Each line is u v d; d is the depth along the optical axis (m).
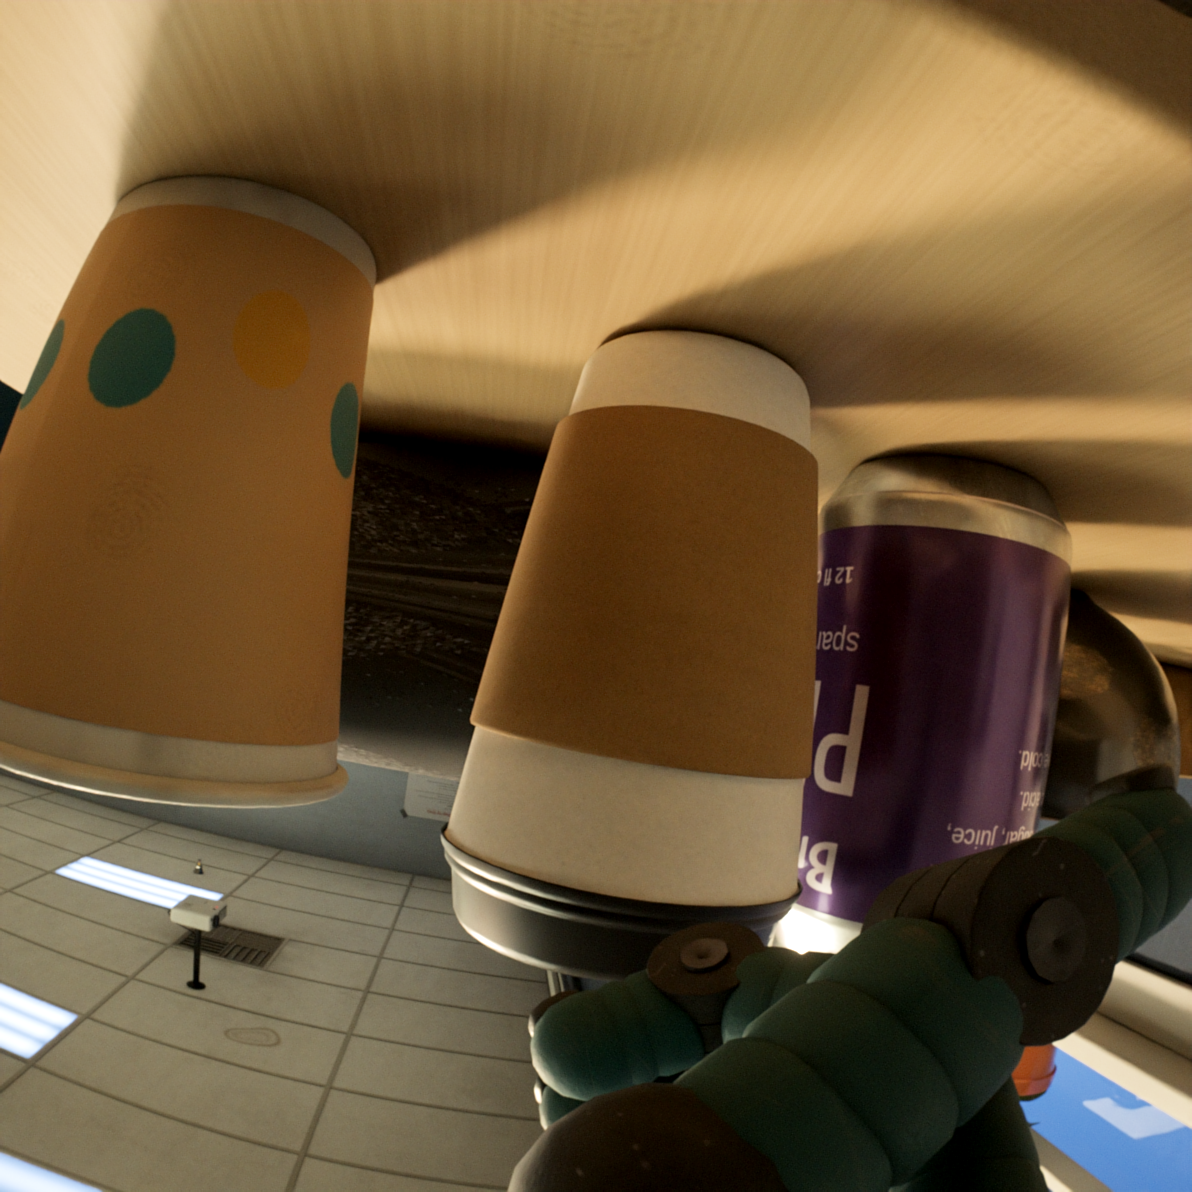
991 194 0.082
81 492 0.092
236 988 3.970
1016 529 0.168
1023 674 0.167
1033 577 0.168
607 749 0.124
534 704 0.130
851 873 0.169
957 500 0.170
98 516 0.092
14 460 0.094
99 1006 3.208
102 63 0.071
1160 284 0.087
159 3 0.062
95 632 0.090
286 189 0.106
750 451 0.134
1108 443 0.147
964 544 0.168
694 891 0.122
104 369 0.095
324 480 0.116
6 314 0.158
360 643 0.214
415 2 0.066
